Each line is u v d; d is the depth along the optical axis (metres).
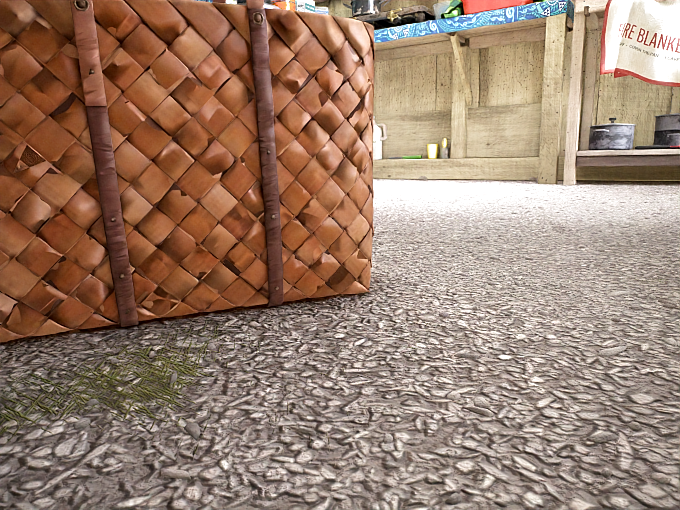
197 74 0.482
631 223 1.144
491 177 2.948
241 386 0.376
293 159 0.533
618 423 0.314
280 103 0.517
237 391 0.368
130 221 0.482
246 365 0.414
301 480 0.266
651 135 2.579
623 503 0.243
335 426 0.318
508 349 0.435
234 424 0.323
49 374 0.405
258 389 0.371
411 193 2.112
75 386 0.382
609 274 0.686
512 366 0.401
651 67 2.055
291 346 0.453
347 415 0.331
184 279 0.516
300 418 0.329
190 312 0.531
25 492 0.261
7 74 0.426
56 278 0.470
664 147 2.181
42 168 0.447
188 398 0.359
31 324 0.472
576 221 1.194
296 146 0.532
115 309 0.499
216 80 0.489
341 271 0.590
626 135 2.311
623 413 0.326
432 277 0.691
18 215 0.448
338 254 0.583
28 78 0.432
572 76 2.311
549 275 0.688
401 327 0.496
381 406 0.342
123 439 0.309
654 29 2.020
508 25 2.679
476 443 0.296
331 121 0.545
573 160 2.369
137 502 0.252
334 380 0.383
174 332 0.496
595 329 0.479
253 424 0.323
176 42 0.468
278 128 0.520
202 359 0.428
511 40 2.810
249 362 0.420
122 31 0.451
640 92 2.572
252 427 0.319
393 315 0.533
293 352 0.439
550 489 0.255
